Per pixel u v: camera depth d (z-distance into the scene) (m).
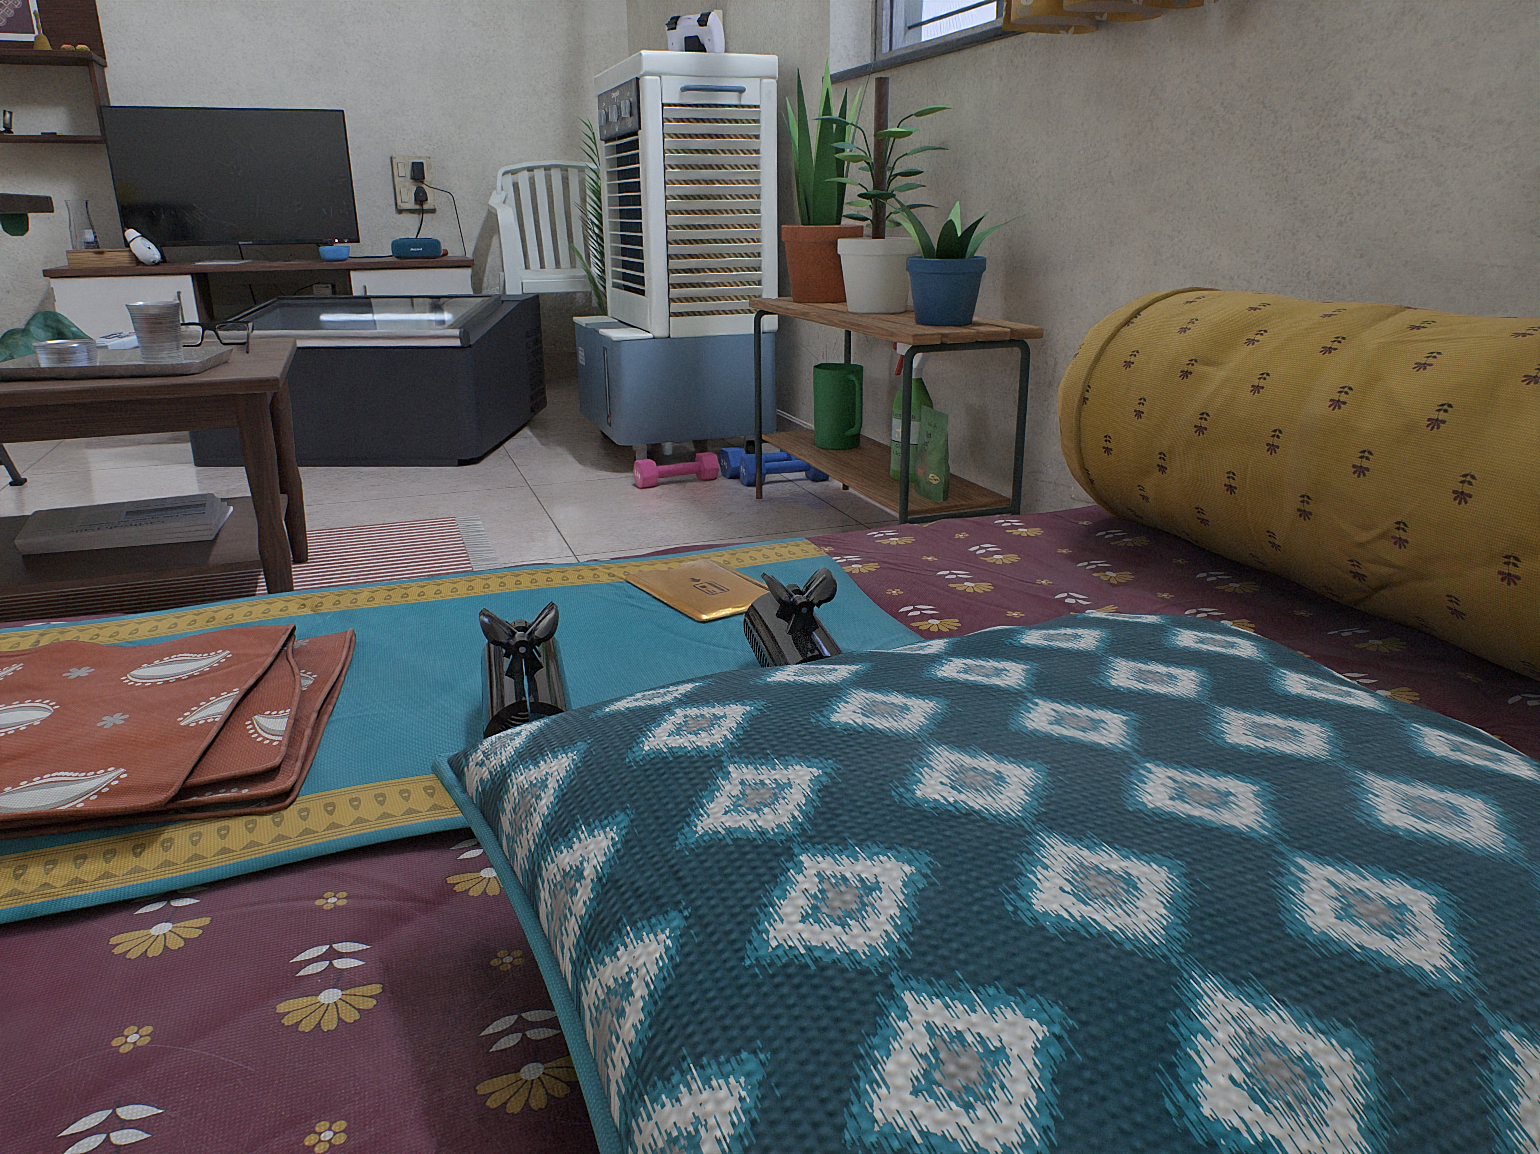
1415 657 0.539
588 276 3.764
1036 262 1.811
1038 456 1.872
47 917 0.349
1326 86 1.242
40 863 0.371
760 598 0.525
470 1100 0.276
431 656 0.542
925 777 0.234
